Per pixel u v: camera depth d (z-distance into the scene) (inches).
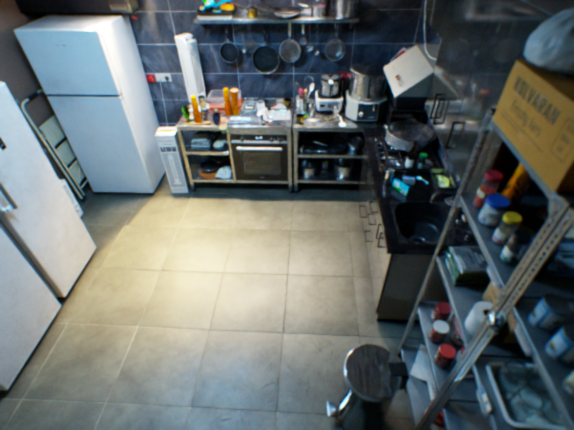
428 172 117.98
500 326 50.79
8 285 99.61
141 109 153.30
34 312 109.27
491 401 54.93
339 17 129.52
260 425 94.22
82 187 174.50
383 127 139.23
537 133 43.57
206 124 147.92
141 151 154.41
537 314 45.17
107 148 151.98
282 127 144.80
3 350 98.81
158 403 98.93
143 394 100.83
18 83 135.40
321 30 140.93
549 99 41.59
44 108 148.52
